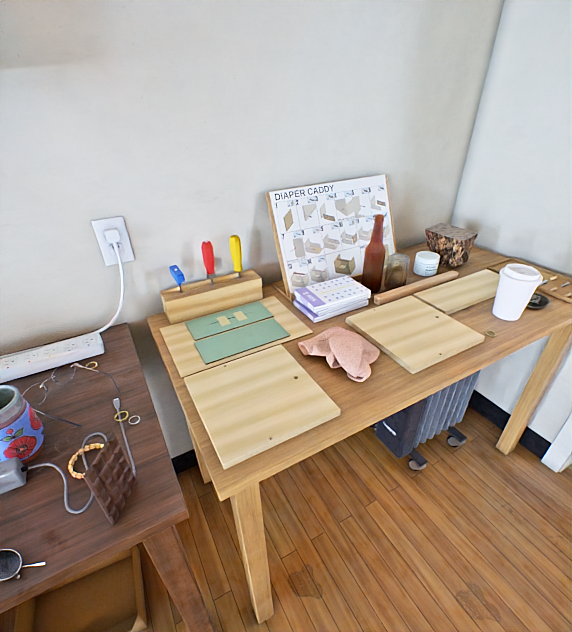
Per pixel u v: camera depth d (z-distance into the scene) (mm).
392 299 1020
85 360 826
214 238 991
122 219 848
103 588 1068
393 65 1001
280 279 1174
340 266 1109
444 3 986
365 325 896
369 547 1150
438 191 1337
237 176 938
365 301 995
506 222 1263
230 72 814
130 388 743
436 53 1049
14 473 543
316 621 993
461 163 1324
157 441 628
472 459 1413
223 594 1051
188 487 1339
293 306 1013
